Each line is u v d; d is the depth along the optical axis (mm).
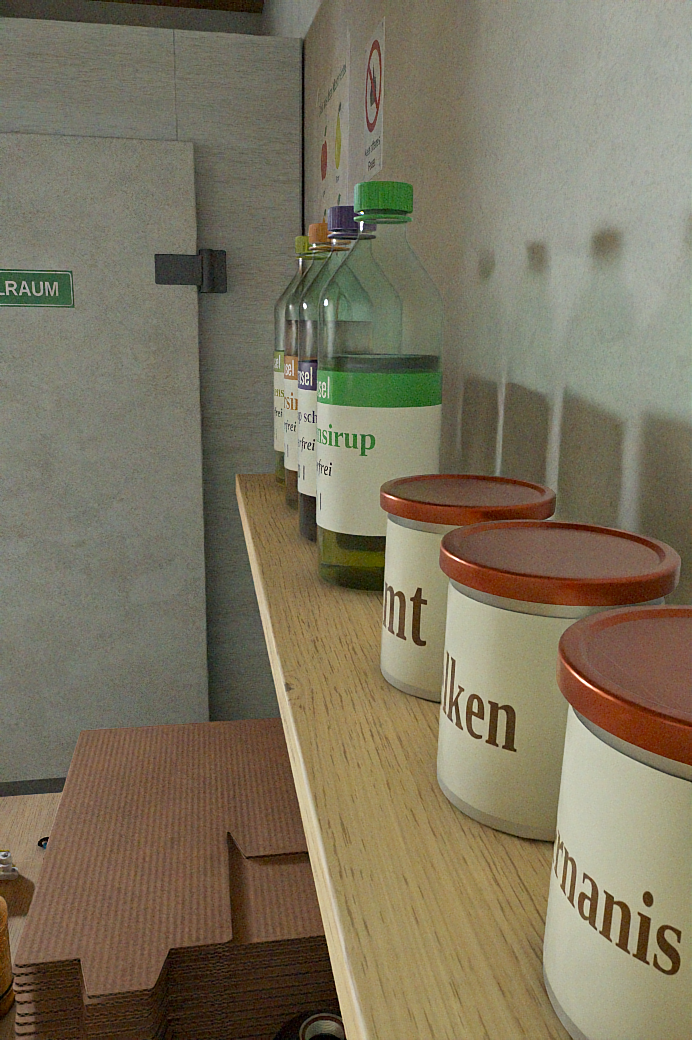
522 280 705
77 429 2076
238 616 2350
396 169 1139
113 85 1996
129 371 2066
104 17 3208
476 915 254
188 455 2138
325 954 737
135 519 2152
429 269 989
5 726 2218
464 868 276
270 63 2043
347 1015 233
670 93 478
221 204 2097
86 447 2090
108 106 2004
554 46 630
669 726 172
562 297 628
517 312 718
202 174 2074
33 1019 702
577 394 607
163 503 2155
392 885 267
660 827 181
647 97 502
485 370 803
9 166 1919
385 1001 221
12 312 1990
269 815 897
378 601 539
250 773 979
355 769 336
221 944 713
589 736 197
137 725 2280
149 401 2091
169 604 2218
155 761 1003
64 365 2037
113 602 2191
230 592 2330
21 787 2262
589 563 289
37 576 2142
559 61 622
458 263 877
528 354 696
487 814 297
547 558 295
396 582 401
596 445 580
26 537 2115
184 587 2214
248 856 828
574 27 596
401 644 402
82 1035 699
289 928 737
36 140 1916
